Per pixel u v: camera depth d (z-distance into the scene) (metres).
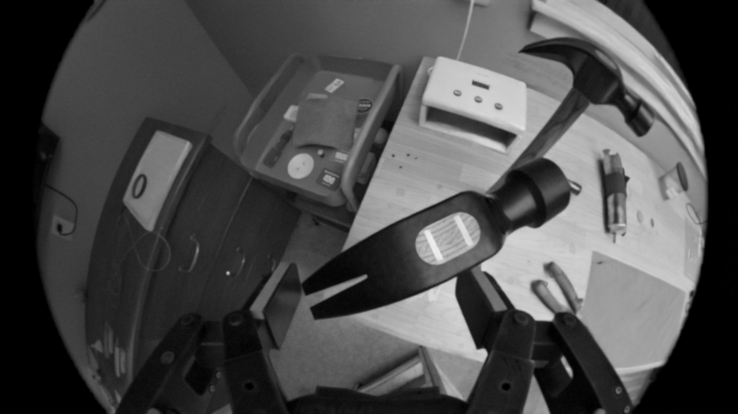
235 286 0.747
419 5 0.413
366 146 0.544
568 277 0.329
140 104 0.538
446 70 0.401
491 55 0.459
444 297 0.357
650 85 0.214
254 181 0.711
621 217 0.298
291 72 0.814
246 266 0.789
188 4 0.510
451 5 0.382
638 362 0.196
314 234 1.209
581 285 0.318
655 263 0.275
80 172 0.359
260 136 0.587
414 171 0.436
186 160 0.453
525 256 0.358
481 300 0.076
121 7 0.255
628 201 0.346
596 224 0.349
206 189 0.527
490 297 0.075
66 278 0.288
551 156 0.411
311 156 0.598
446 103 0.376
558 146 0.416
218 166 0.546
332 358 0.987
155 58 0.515
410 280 0.068
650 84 0.212
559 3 0.267
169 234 0.438
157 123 0.537
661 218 0.303
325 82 0.687
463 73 0.395
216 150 0.522
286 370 0.980
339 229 1.022
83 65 0.232
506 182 0.088
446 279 0.066
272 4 0.507
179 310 0.495
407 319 0.353
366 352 0.983
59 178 0.263
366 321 0.359
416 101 0.491
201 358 0.056
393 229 0.073
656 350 0.174
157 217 0.410
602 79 0.099
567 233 0.356
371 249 0.075
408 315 0.355
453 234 0.070
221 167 0.557
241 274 0.769
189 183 0.468
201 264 0.565
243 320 0.064
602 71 0.095
